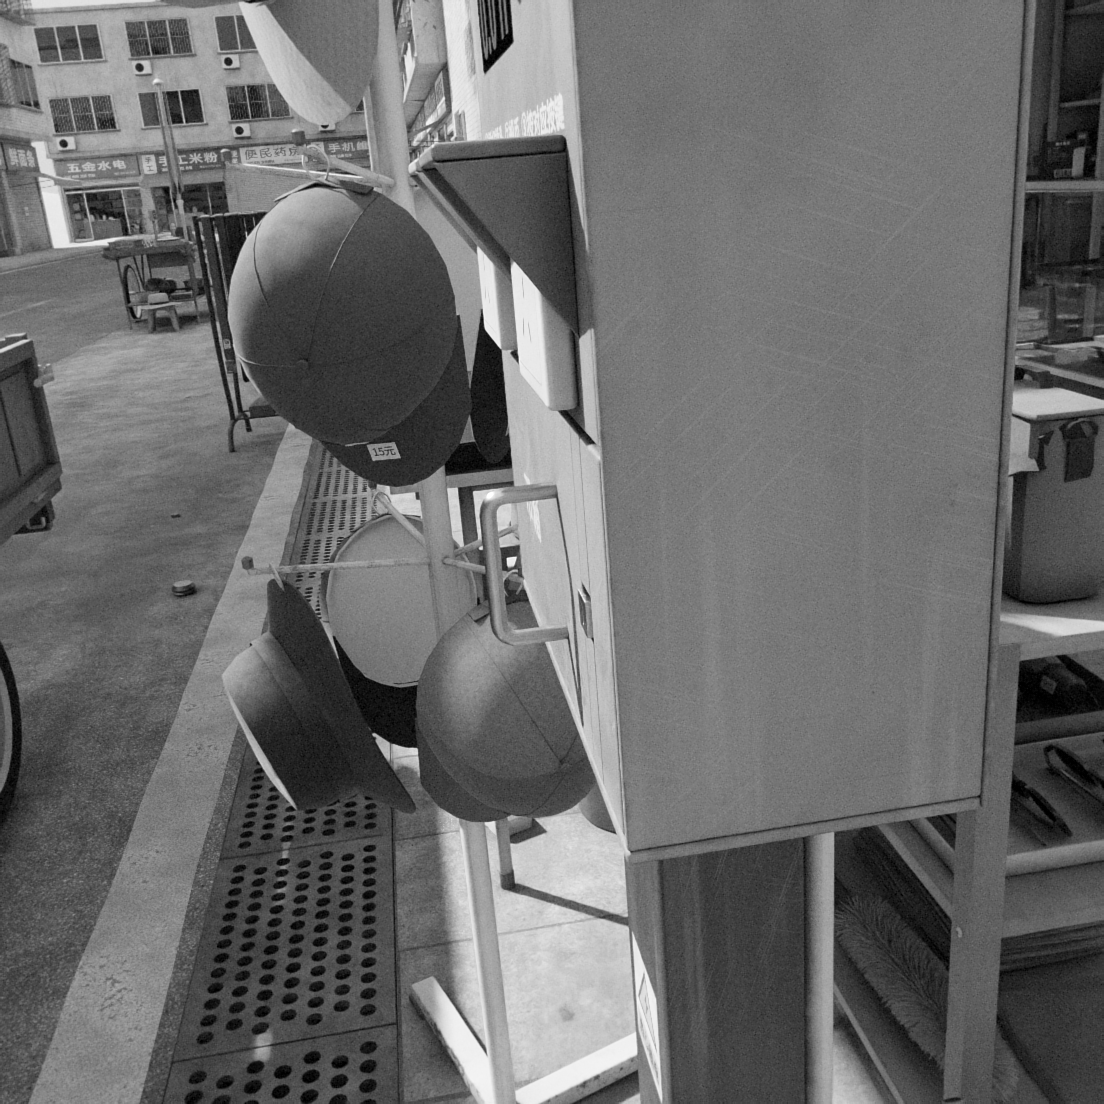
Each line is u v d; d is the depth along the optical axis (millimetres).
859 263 361
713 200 347
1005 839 960
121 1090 1434
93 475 4873
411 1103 1379
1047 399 959
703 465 374
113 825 2061
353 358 819
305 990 1590
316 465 4721
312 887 1827
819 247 357
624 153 339
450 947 1655
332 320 807
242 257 840
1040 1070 1220
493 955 1236
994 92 350
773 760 415
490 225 364
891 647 408
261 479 4557
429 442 954
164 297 10368
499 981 1252
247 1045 1495
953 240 363
